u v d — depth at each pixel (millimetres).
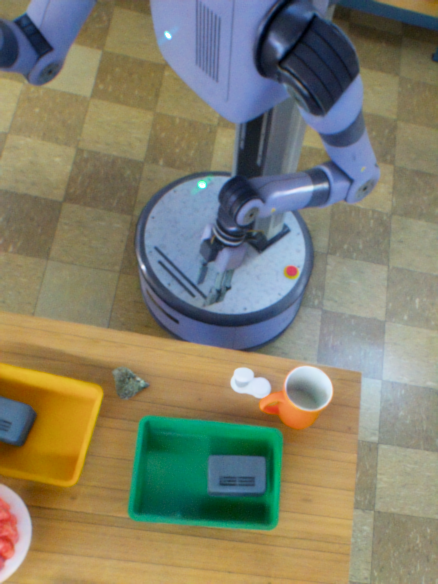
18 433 799
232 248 1045
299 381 898
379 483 1712
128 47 1987
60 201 1777
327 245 1911
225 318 1485
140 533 832
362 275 1904
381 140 2078
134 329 1705
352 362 1808
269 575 849
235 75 891
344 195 1119
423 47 2246
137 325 1710
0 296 1658
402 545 1672
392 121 2112
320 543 876
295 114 1150
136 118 1912
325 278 1874
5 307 1652
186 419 845
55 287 1696
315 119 885
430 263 1967
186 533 844
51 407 855
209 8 821
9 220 1728
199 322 1496
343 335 1828
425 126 2135
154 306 1578
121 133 1885
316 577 861
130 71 1960
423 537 1691
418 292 1926
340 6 2226
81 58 1938
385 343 1848
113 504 836
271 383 934
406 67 2200
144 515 835
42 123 1841
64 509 823
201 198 1568
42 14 985
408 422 1785
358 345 1828
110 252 1760
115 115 1900
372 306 1878
